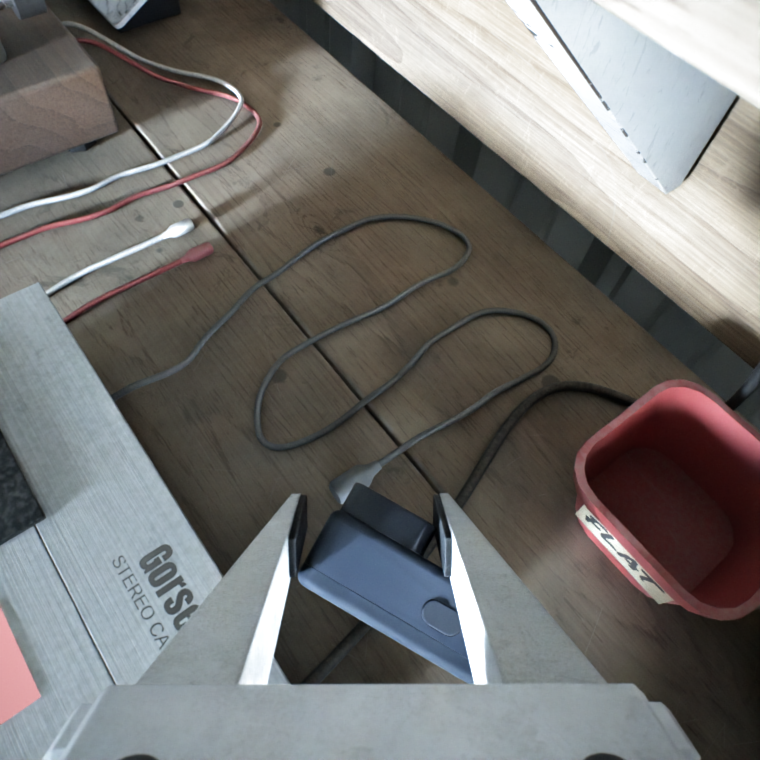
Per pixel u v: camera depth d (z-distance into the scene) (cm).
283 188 52.8
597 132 43.8
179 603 27.0
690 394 38.0
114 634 26.2
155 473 30.0
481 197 53.9
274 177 53.4
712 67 8.7
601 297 49.0
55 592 26.9
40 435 30.6
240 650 11.5
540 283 49.3
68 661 25.6
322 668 31.7
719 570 36.9
